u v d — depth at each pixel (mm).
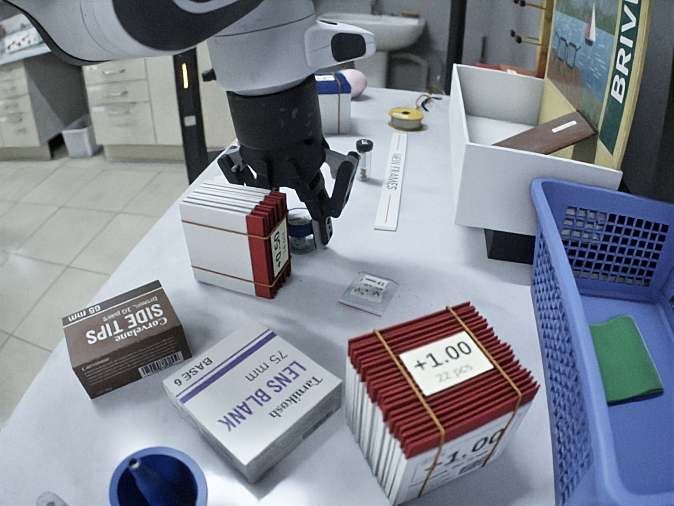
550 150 423
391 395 224
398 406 220
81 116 2976
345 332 371
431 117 791
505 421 231
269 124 336
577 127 422
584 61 433
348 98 676
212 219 363
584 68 435
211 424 260
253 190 383
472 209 416
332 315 387
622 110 336
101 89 2248
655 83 469
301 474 267
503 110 669
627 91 322
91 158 2689
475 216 419
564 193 369
